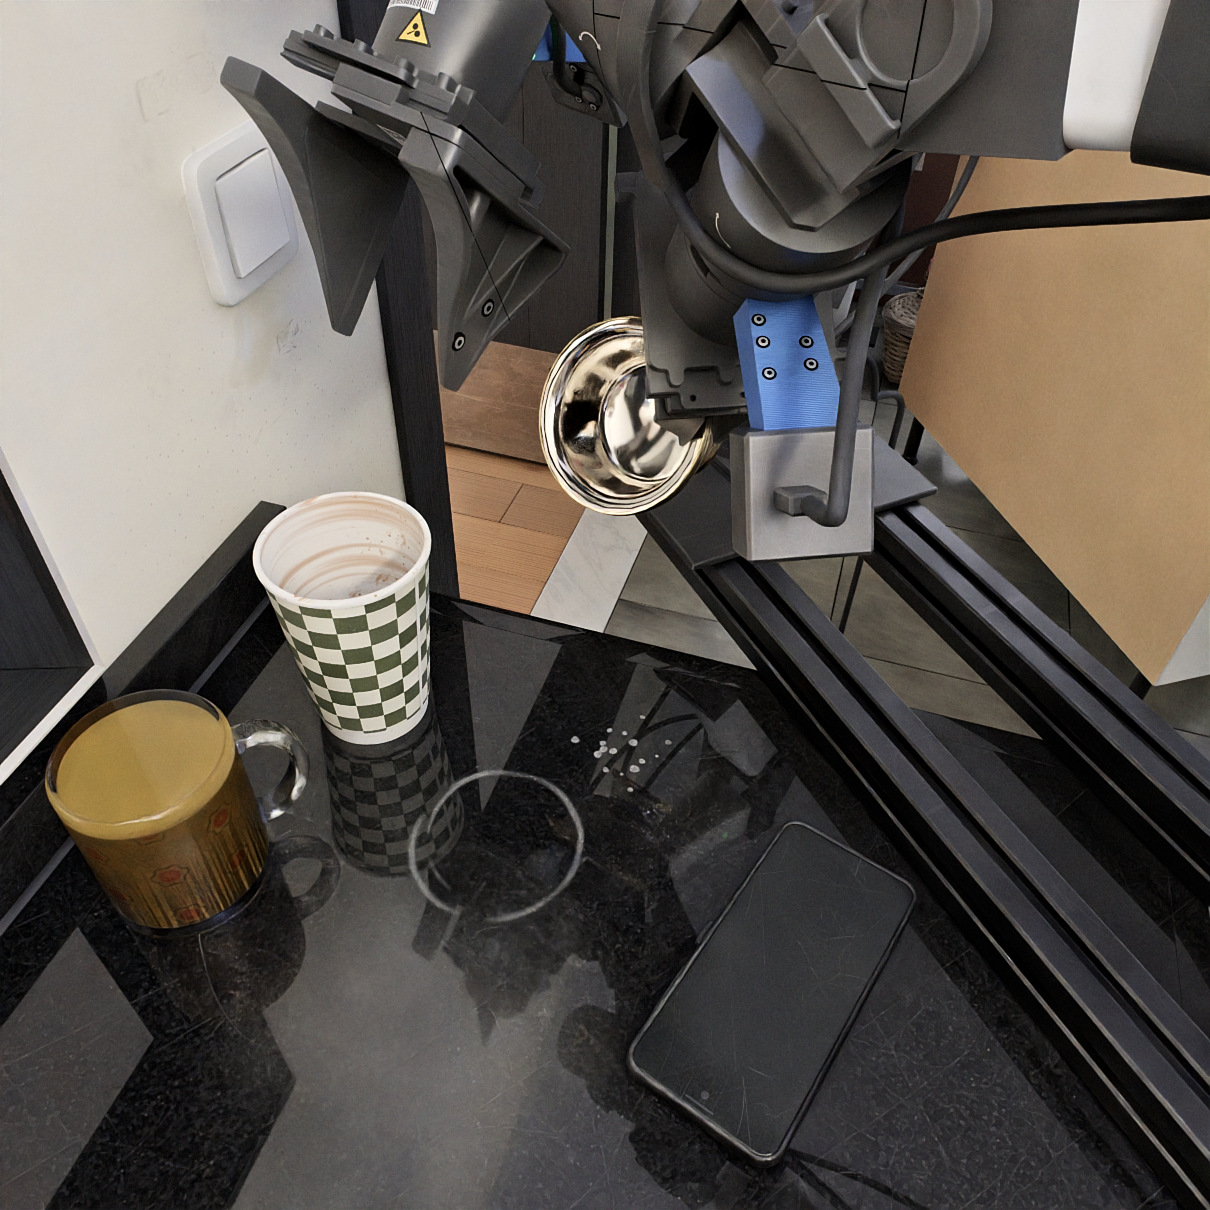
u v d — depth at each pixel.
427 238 1.983
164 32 0.491
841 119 0.246
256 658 0.627
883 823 0.546
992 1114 0.444
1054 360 1.745
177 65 0.504
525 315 2.030
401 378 0.809
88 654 0.550
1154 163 0.216
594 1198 0.416
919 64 0.229
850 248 0.289
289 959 0.487
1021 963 0.478
